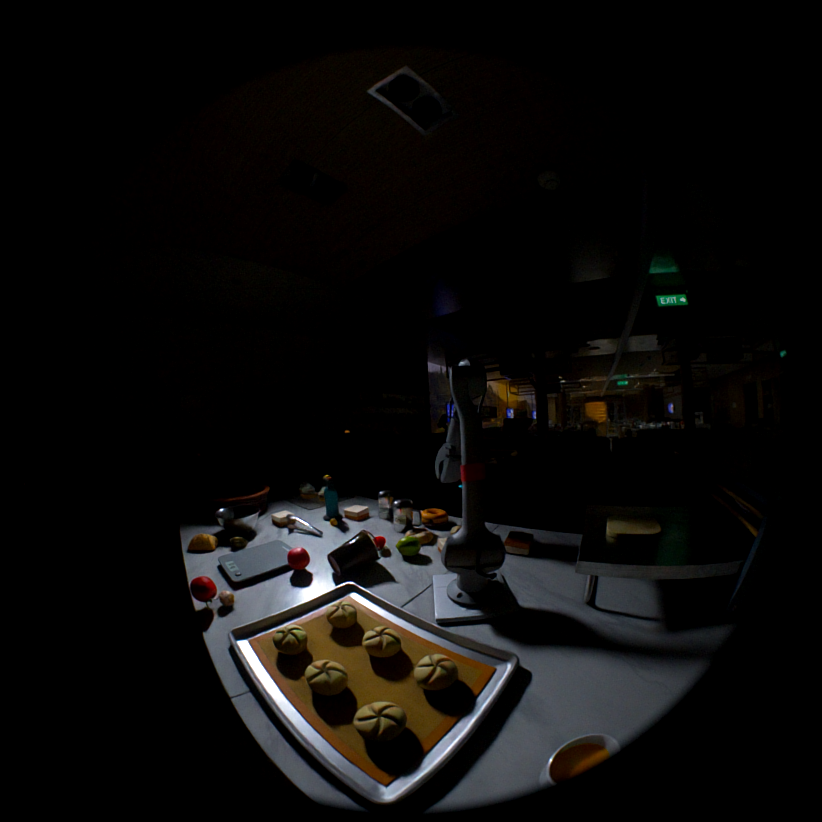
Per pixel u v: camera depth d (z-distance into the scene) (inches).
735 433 68.88
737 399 143.56
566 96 10.03
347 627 14.81
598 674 7.42
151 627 30.42
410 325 131.07
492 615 15.23
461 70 10.35
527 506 82.52
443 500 89.99
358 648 12.74
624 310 84.15
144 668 17.01
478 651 11.96
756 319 39.63
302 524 36.04
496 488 77.01
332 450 129.61
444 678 9.11
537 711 6.54
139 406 67.83
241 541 26.23
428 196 40.92
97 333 48.34
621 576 11.73
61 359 34.03
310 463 132.96
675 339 96.23
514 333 130.83
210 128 12.50
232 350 100.48
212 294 71.90
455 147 27.37
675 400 289.33
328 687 8.41
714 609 5.95
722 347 75.87
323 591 19.54
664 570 9.67
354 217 46.43
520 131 21.20
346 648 12.66
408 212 46.06
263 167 26.50
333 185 35.70
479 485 18.60
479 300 93.32
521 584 18.96
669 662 5.10
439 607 16.78
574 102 10.62
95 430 51.18
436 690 9.22
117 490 57.76
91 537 43.10
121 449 60.92
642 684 4.95
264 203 36.04
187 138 11.71
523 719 6.29
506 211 43.70
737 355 67.17
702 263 33.77
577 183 29.85
